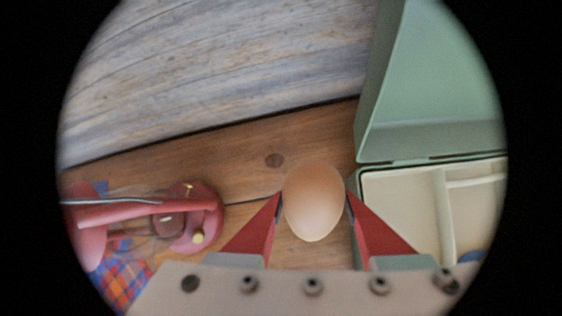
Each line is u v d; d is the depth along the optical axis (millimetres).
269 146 390
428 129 257
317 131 383
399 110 243
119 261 382
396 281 54
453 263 224
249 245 94
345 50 272
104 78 222
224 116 395
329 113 387
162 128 393
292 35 226
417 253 78
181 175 403
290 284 58
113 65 208
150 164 418
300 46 245
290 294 55
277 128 395
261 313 50
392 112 246
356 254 296
